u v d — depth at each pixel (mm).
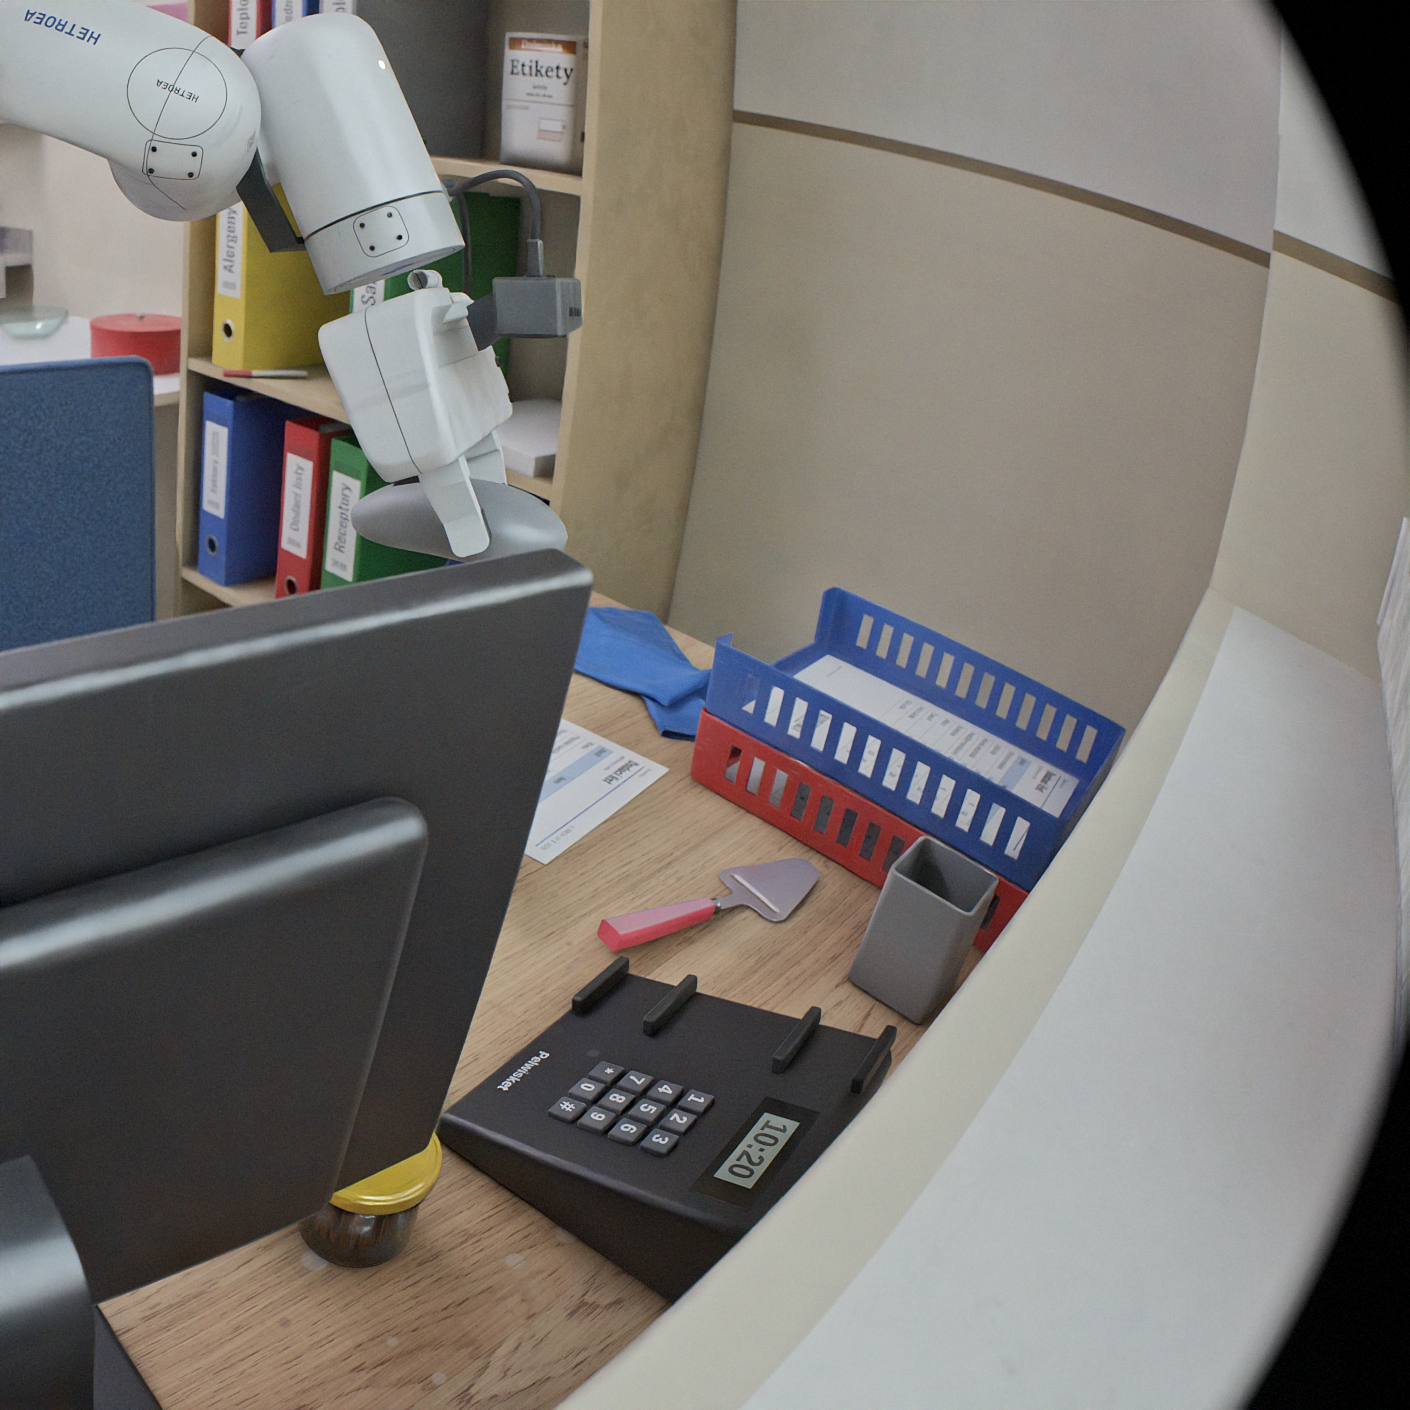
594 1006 675
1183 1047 269
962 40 972
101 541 1649
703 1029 621
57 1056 300
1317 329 524
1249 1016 272
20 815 286
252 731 307
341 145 514
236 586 2042
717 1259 469
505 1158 572
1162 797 409
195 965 307
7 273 3070
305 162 526
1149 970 306
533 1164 557
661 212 1276
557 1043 647
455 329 570
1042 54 887
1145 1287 194
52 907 289
